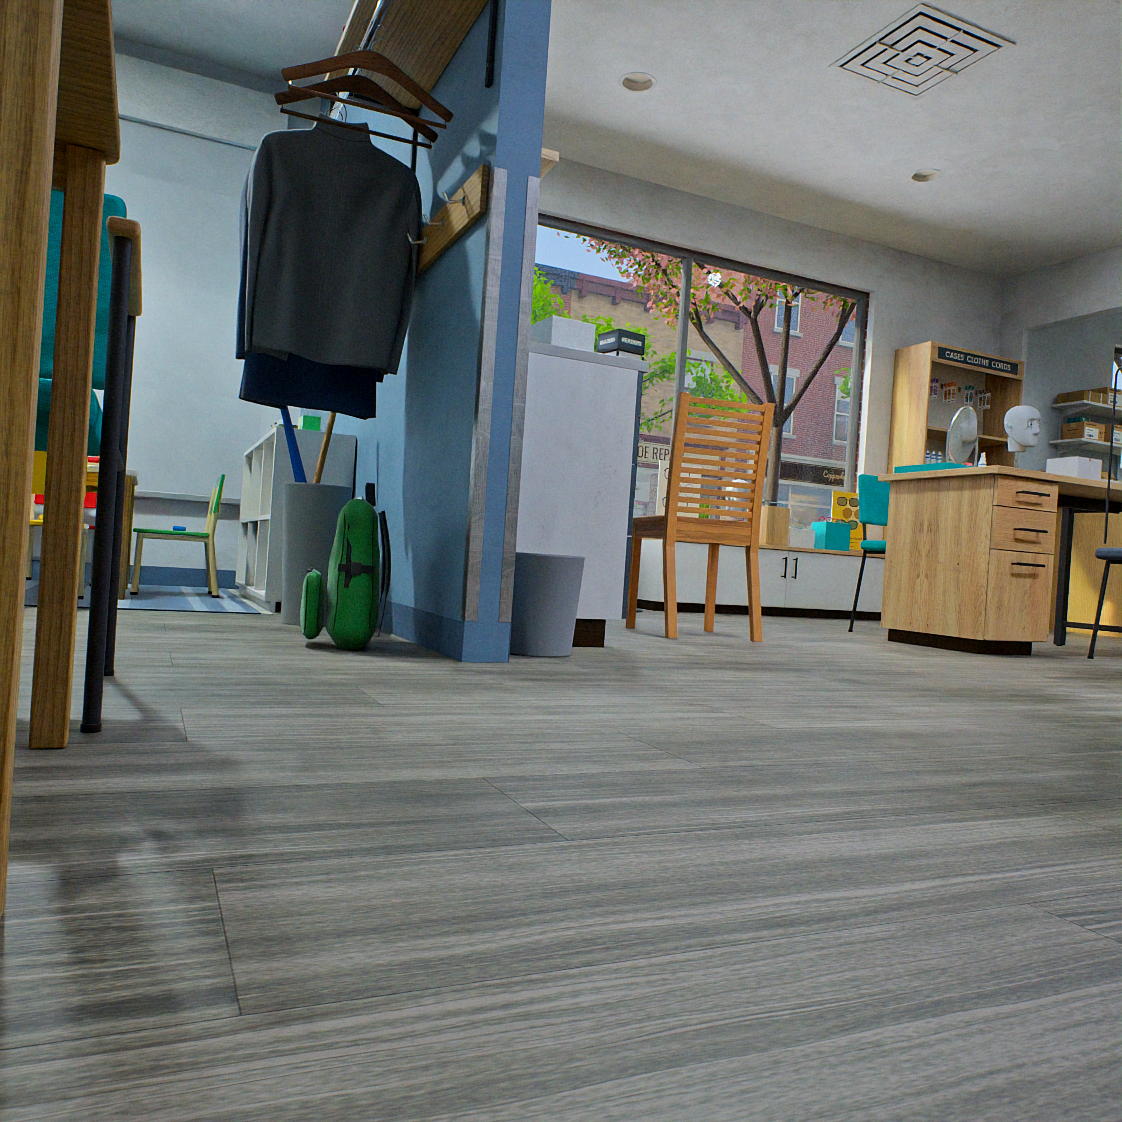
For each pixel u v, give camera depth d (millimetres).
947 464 3886
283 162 2563
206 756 1087
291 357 2758
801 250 6332
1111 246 6369
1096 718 1959
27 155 572
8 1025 474
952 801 1110
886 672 2663
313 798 937
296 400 2757
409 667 2048
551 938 629
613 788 1063
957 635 3745
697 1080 466
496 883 728
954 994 584
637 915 681
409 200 2710
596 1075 464
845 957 630
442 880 726
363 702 1542
